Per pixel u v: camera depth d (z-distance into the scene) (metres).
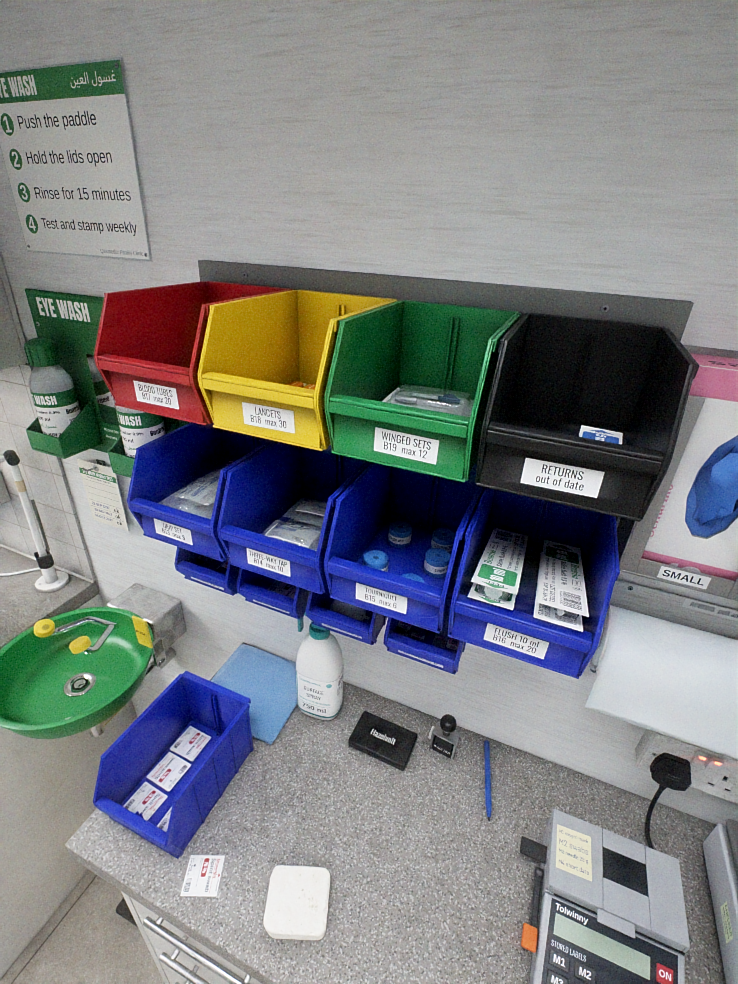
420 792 0.788
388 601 0.534
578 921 0.600
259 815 0.745
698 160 0.436
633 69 0.427
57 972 1.210
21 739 1.097
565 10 0.427
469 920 0.640
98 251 0.746
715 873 0.664
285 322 0.605
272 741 0.849
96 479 0.985
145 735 0.765
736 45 0.396
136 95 0.617
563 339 0.517
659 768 0.693
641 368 0.500
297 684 0.876
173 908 0.636
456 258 0.554
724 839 0.671
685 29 0.403
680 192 0.451
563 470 0.392
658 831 0.749
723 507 0.479
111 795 0.721
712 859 0.680
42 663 0.984
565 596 0.474
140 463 0.627
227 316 0.501
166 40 0.573
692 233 0.461
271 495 0.673
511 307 0.536
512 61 0.457
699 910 0.659
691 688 0.560
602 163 0.465
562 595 0.476
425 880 0.679
